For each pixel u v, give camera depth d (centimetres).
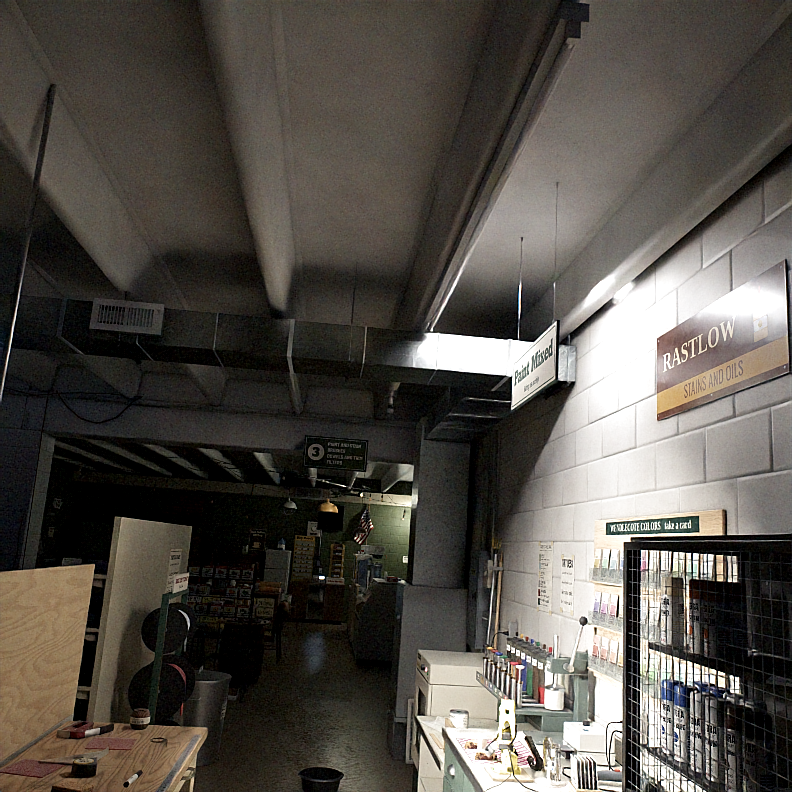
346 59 245.0
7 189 358.0
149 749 286.4
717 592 177.2
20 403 719.6
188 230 391.5
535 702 385.9
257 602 1290.1
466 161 264.4
